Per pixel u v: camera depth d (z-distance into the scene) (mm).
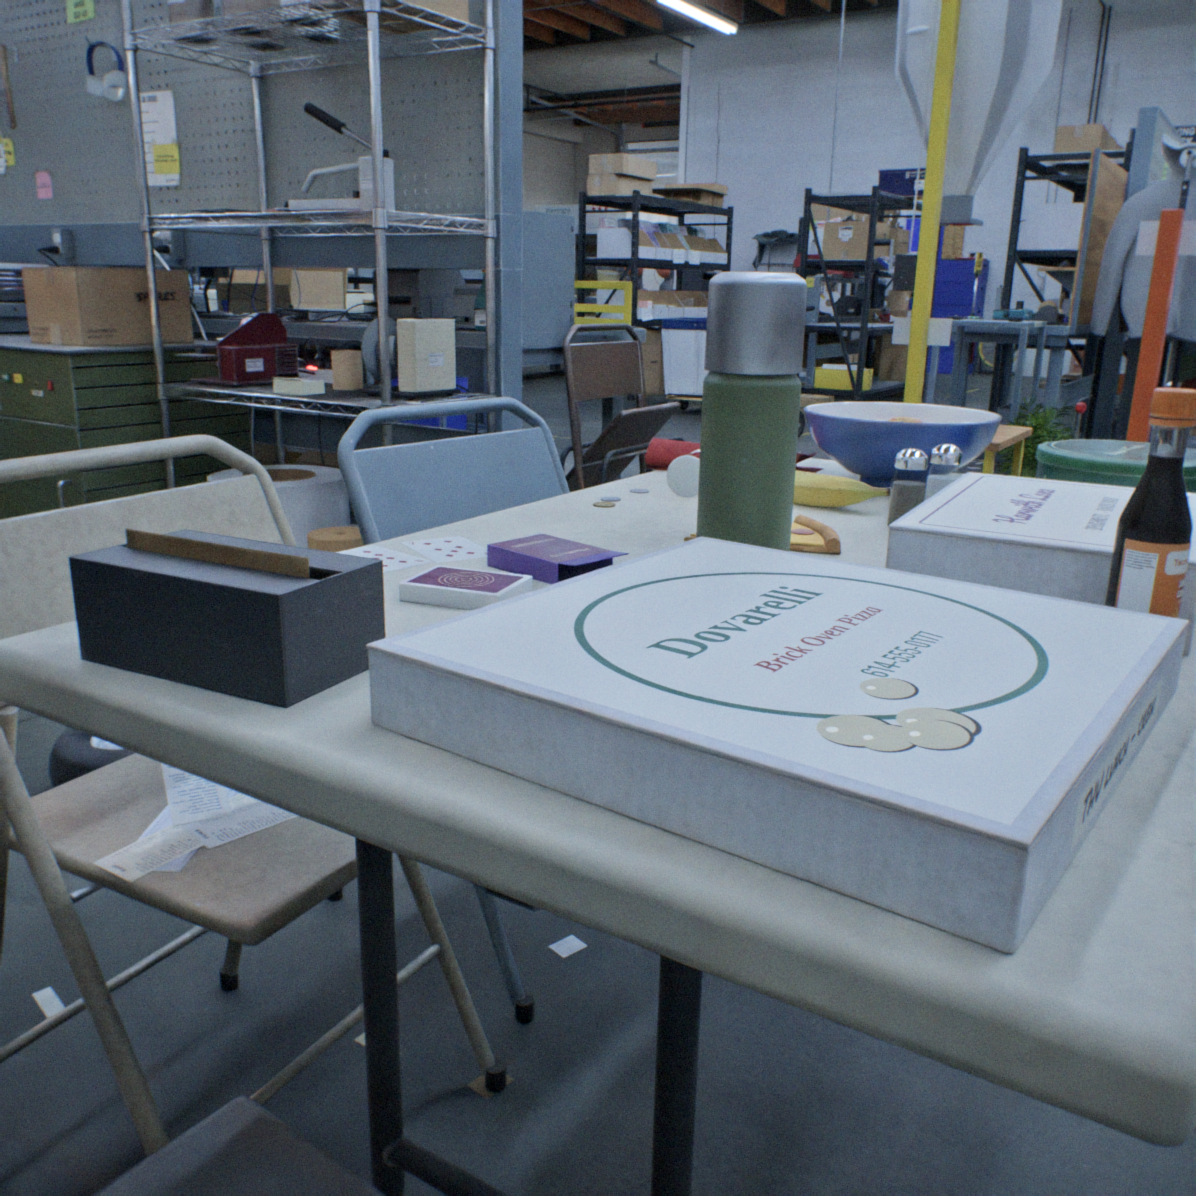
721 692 534
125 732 650
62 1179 1208
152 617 660
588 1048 1433
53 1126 1283
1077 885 456
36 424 2993
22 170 3848
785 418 870
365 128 2971
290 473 3236
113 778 1172
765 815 459
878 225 9006
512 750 544
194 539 735
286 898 950
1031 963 402
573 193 22431
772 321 842
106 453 1130
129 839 1045
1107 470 1150
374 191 2439
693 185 10632
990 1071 391
